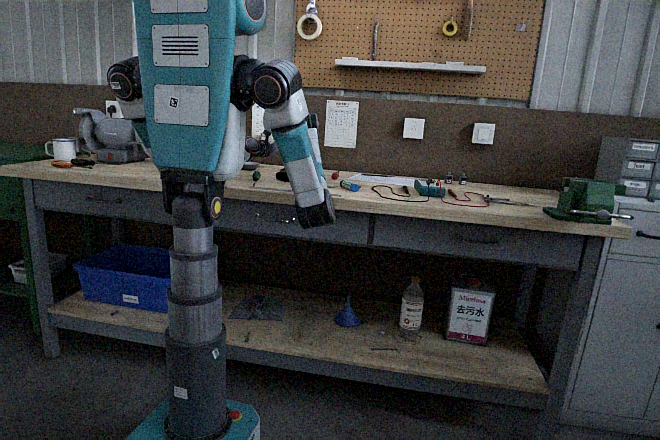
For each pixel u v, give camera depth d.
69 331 2.025
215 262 1.067
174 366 1.075
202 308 1.046
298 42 1.978
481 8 1.797
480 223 1.257
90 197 1.551
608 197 1.109
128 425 1.456
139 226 2.249
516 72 1.832
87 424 1.443
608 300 1.439
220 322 1.115
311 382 1.773
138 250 2.082
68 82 2.281
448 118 1.826
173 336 1.070
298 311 1.875
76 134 2.191
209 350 1.075
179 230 1.010
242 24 0.941
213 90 0.910
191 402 1.092
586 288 1.298
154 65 0.934
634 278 1.405
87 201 1.566
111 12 2.140
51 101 2.173
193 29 0.885
